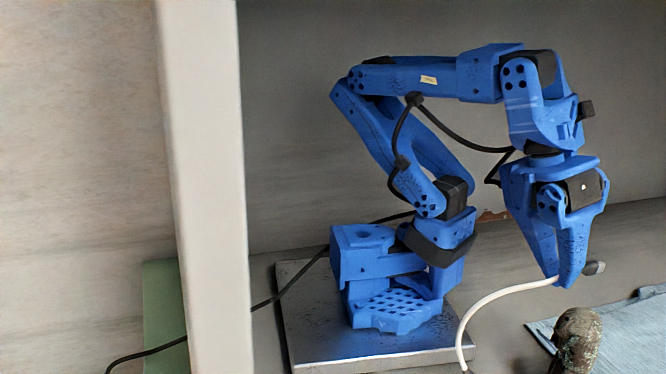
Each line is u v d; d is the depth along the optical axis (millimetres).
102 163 601
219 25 130
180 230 150
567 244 396
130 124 593
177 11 126
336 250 496
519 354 496
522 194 400
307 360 457
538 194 385
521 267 622
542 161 392
